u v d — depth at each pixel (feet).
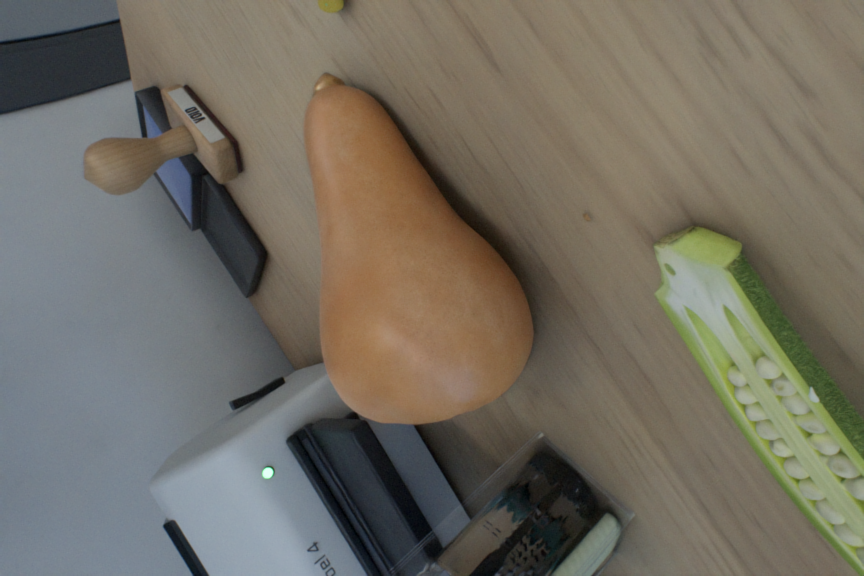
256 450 0.989
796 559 0.526
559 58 0.455
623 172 0.461
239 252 1.524
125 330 1.633
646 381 0.560
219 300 1.747
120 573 1.478
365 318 0.516
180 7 1.021
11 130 1.685
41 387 1.528
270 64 0.858
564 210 0.532
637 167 0.448
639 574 0.750
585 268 0.548
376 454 0.808
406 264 0.523
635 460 0.636
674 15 0.372
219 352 1.704
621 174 0.463
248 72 0.934
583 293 0.568
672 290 0.428
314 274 1.175
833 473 0.405
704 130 0.393
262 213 1.242
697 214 0.428
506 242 0.623
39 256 1.613
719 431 0.518
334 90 0.639
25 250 1.606
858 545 0.418
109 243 1.684
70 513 1.477
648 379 0.556
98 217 1.694
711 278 0.397
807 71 0.332
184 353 1.670
